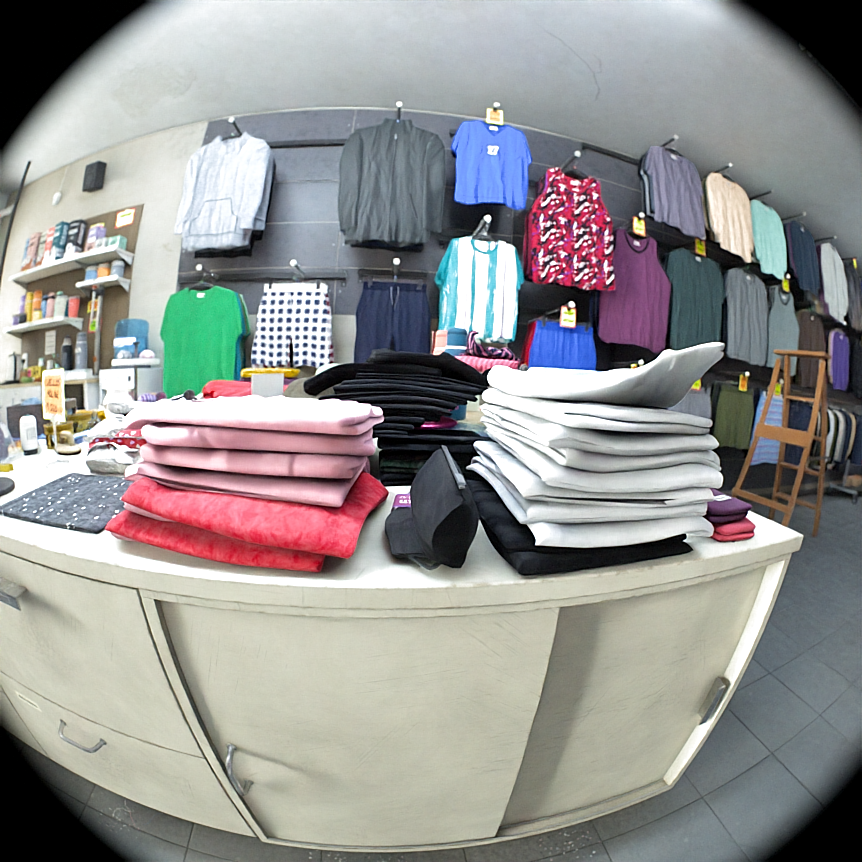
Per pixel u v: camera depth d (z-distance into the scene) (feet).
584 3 2.958
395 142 5.544
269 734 1.226
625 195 7.555
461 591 1.175
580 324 6.966
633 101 5.263
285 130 6.237
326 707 1.232
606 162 7.345
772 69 2.684
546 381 1.216
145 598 1.034
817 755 1.590
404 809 1.429
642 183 6.664
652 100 5.046
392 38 4.234
